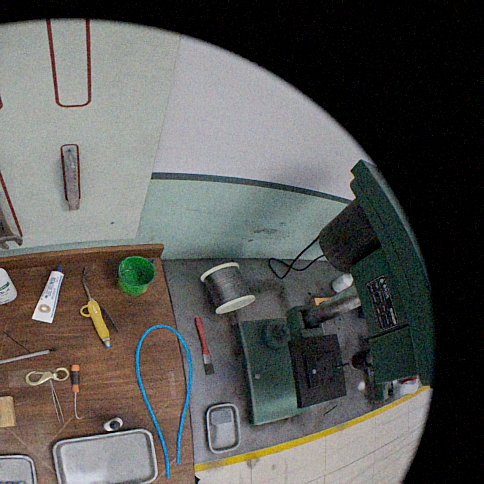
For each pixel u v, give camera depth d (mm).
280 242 827
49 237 720
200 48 216
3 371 846
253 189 572
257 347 842
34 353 846
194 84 298
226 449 802
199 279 934
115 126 379
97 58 240
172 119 388
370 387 819
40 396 828
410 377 289
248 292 804
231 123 376
